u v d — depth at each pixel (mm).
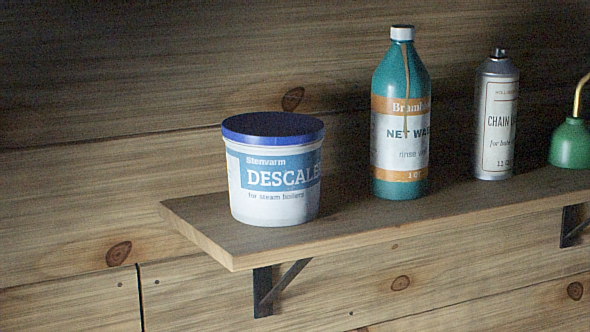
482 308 1921
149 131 1444
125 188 1441
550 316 2036
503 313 1957
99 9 1339
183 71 1432
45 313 1435
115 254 1466
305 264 1497
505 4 1714
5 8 1273
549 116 1855
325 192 1542
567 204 1607
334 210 1471
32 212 1377
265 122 1405
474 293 1895
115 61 1373
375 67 1609
